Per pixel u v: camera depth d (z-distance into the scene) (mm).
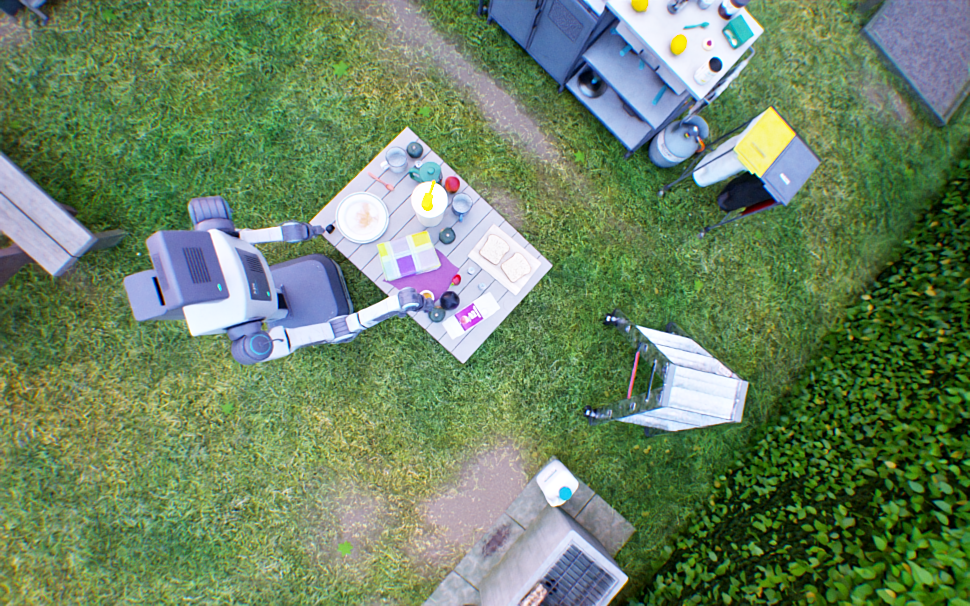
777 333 2838
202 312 1192
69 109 2231
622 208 2691
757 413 2797
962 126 3093
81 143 2237
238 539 2310
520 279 1856
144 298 1131
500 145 2584
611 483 2638
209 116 2339
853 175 2950
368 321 1506
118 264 2250
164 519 2240
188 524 2274
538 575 2156
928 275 2438
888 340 2359
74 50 2240
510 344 2564
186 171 2315
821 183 2916
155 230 2266
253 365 2344
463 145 2522
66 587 2174
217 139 2334
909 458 1883
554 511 2444
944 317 2180
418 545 2454
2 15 2185
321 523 2377
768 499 2294
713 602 2065
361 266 1768
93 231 2235
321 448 2385
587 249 2635
